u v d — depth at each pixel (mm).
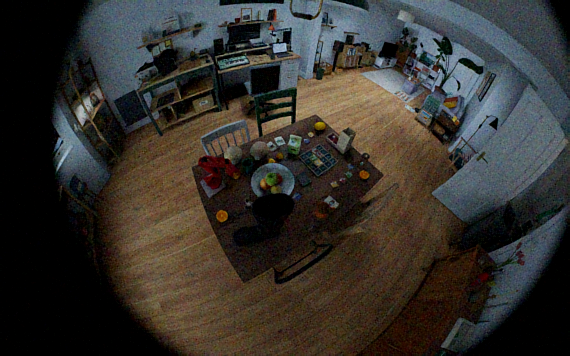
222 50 2054
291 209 485
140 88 1184
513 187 862
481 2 559
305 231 793
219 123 2228
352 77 4275
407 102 3865
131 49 1025
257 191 867
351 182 1083
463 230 1444
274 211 625
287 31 2609
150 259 640
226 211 773
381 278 1081
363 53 4523
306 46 3217
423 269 1084
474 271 481
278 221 475
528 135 656
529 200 1060
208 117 2273
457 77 4230
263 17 2277
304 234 779
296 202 916
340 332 632
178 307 424
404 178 2070
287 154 1167
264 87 2101
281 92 1404
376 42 5114
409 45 5675
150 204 1065
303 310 801
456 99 3169
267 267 603
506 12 376
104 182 795
